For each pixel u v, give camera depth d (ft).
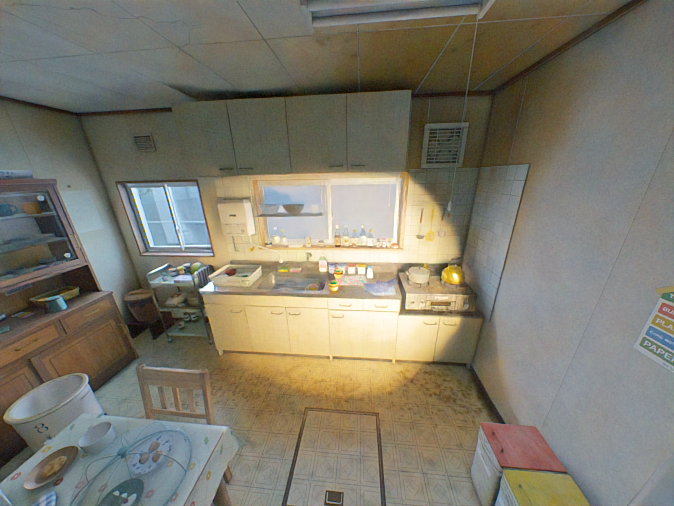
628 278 2.842
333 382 6.547
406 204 6.989
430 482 4.364
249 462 4.731
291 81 5.004
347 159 5.610
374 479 4.423
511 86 5.122
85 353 6.125
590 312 3.308
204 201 7.557
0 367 4.628
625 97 2.893
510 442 3.748
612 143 3.041
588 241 3.352
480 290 6.309
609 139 3.079
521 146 4.784
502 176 5.388
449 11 2.659
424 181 6.690
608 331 3.064
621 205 2.929
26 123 5.859
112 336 6.800
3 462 4.721
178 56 3.882
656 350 2.556
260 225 7.738
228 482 4.393
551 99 4.034
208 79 4.808
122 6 2.735
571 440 3.570
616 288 2.975
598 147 3.222
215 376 6.823
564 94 3.774
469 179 6.559
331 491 4.261
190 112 5.561
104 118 6.916
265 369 7.039
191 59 3.990
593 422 3.239
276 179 7.086
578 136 3.523
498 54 4.032
